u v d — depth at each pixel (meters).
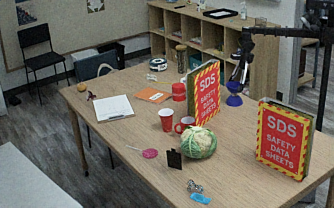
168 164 1.659
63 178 2.704
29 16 3.794
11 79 3.920
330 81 4.441
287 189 1.537
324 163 1.700
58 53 4.231
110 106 2.168
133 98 2.276
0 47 3.690
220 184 1.564
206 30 3.971
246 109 2.166
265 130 1.618
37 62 3.702
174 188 1.532
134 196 2.573
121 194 2.584
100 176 2.757
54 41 4.138
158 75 2.603
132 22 4.822
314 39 3.950
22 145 3.081
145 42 5.119
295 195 1.508
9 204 1.206
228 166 1.678
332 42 2.047
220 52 3.959
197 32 4.373
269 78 3.791
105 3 4.441
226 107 2.185
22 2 3.673
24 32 3.709
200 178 1.597
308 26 1.957
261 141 1.659
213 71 1.967
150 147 1.801
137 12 4.819
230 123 2.021
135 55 5.078
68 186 2.623
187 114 1.926
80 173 2.775
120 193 2.593
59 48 4.218
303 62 4.095
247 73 4.105
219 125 2.001
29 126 3.387
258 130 1.648
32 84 4.140
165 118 1.876
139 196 2.576
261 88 3.758
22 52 3.744
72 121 2.471
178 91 2.210
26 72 3.858
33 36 3.805
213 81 1.993
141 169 1.641
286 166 1.605
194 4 4.435
